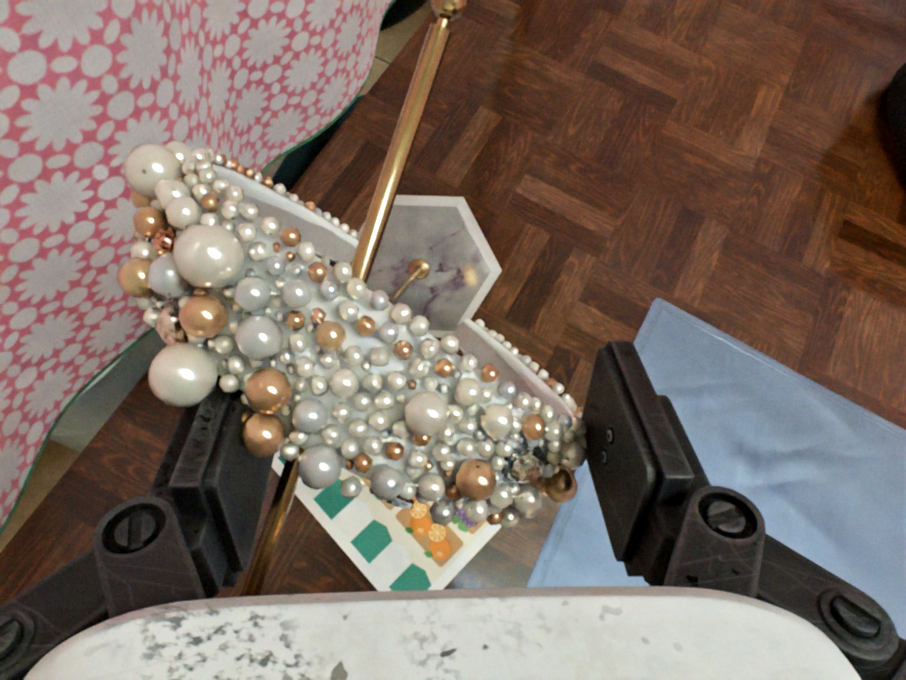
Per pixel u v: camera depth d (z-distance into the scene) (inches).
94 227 11.75
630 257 17.97
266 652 2.71
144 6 9.95
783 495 15.71
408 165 18.36
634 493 4.50
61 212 10.91
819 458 16.19
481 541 14.46
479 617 2.85
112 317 13.96
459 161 18.61
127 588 3.53
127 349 15.26
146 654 2.71
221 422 4.45
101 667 2.67
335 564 13.98
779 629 2.87
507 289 17.13
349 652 2.71
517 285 17.21
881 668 3.63
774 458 16.06
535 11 21.36
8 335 11.73
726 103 20.68
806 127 20.65
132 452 14.43
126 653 2.71
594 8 21.72
